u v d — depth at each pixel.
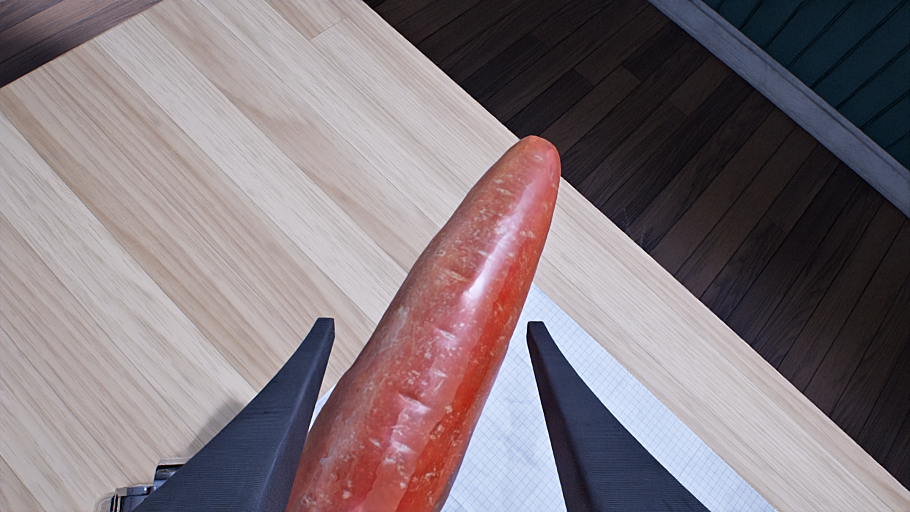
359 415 0.121
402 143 0.505
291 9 0.538
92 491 0.365
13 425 0.370
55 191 0.433
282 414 0.102
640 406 0.454
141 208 0.441
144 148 0.460
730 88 1.810
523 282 0.137
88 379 0.389
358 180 0.484
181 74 0.491
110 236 0.429
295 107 0.499
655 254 1.527
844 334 1.542
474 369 0.128
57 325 0.398
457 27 1.698
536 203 0.139
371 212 0.475
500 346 0.133
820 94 1.707
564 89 1.683
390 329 0.130
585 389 0.114
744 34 1.752
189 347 0.409
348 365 0.425
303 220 0.461
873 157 1.712
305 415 0.111
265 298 0.433
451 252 0.133
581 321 0.472
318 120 0.498
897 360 1.544
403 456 0.119
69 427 0.376
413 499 0.121
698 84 1.790
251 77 0.503
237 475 0.087
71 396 0.383
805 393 1.454
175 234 0.438
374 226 0.471
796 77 1.727
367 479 0.117
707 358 0.480
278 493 0.091
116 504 0.213
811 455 0.464
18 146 0.441
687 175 1.647
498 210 0.136
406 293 0.133
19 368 0.384
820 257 1.625
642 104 1.716
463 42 1.681
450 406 0.125
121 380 0.393
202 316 0.419
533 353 0.135
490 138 0.524
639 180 1.609
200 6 0.521
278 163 0.476
